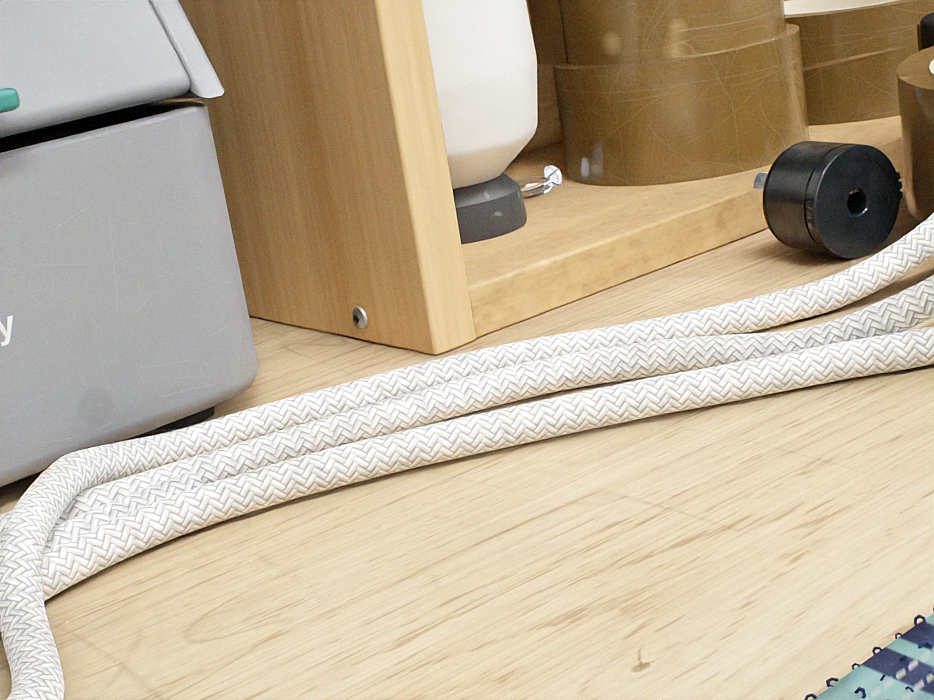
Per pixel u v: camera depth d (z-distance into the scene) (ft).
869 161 1.826
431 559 1.216
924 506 1.166
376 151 1.706
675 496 1.258
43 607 1.158
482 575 1.173
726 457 1.320
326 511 1.346
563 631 1.067
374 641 1.098
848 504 1.191
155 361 1.548
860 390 1.422
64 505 1.314
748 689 0.957
